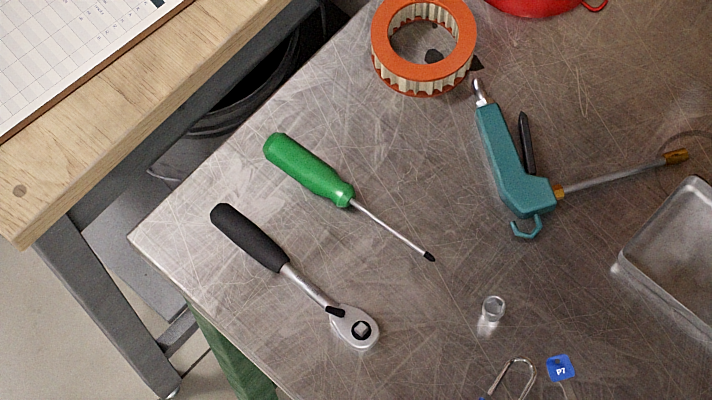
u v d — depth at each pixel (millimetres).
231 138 1219
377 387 1130
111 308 1557
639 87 1232
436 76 1195
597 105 1226
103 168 1235
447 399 1125
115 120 1228
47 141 1221
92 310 1513
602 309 1153
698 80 1234
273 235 1183
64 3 1270
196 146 1700
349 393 1128
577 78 1237
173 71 1246
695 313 1149
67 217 1288
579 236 1178
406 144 1214
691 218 1182
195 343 2071
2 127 1223
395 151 1212
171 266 1173
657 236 1176
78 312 2093
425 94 1227
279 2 1296
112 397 2041
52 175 1208
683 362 1134
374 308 1156
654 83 1233
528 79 1237
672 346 1140
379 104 1230
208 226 1187
